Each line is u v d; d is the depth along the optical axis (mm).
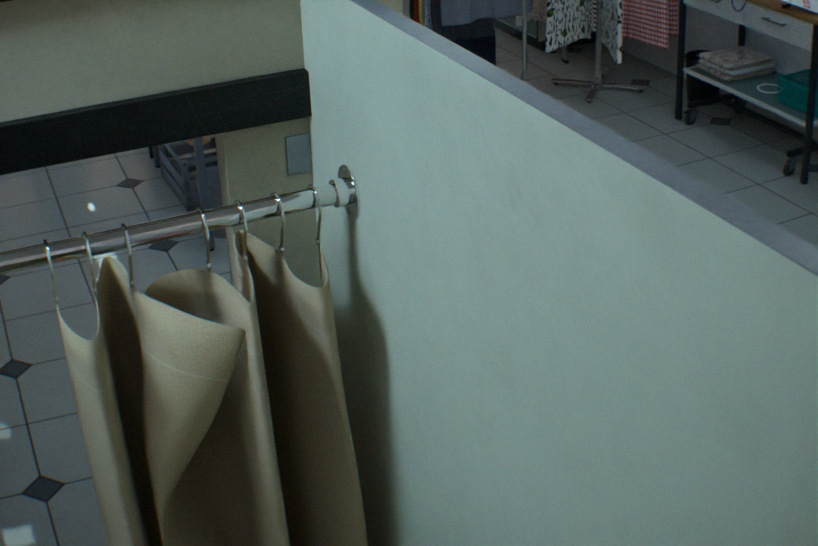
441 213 818
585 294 644
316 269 1131
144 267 4835
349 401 1129
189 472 1076
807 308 466
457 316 825
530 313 714
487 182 738
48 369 4047
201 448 1078
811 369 469
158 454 930
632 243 588
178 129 1007
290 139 1071
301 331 1000
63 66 953
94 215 5353
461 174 773
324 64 1000
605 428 649
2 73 929
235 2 1006
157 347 927
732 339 520
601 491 666
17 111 946
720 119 6342
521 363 739
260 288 1041
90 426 915
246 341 929
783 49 6117
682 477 579
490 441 811
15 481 3397
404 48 825
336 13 947
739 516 535
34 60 939
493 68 731
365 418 1089
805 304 466
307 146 1081
